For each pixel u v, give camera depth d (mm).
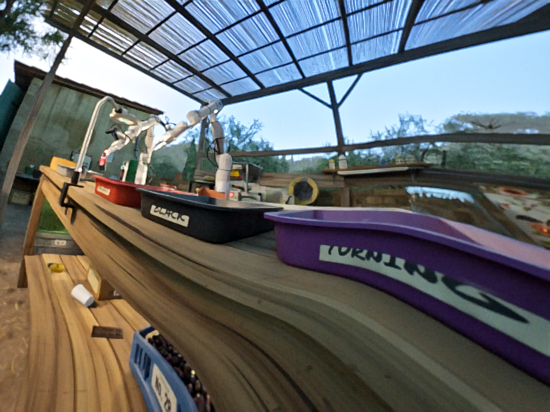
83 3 1793
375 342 67
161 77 3276
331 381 87
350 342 71
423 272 82
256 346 114
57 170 951
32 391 352
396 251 90
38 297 602
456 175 1087
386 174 1410
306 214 266
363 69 1953
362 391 81
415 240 86
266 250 198
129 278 260
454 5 1184
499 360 72
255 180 2515
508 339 71
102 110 4539
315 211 308
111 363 416
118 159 4576
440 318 79
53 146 3610
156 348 434
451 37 1434
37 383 361
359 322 71
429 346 66
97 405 345
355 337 70
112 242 331
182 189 3643
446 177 1110
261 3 1568
